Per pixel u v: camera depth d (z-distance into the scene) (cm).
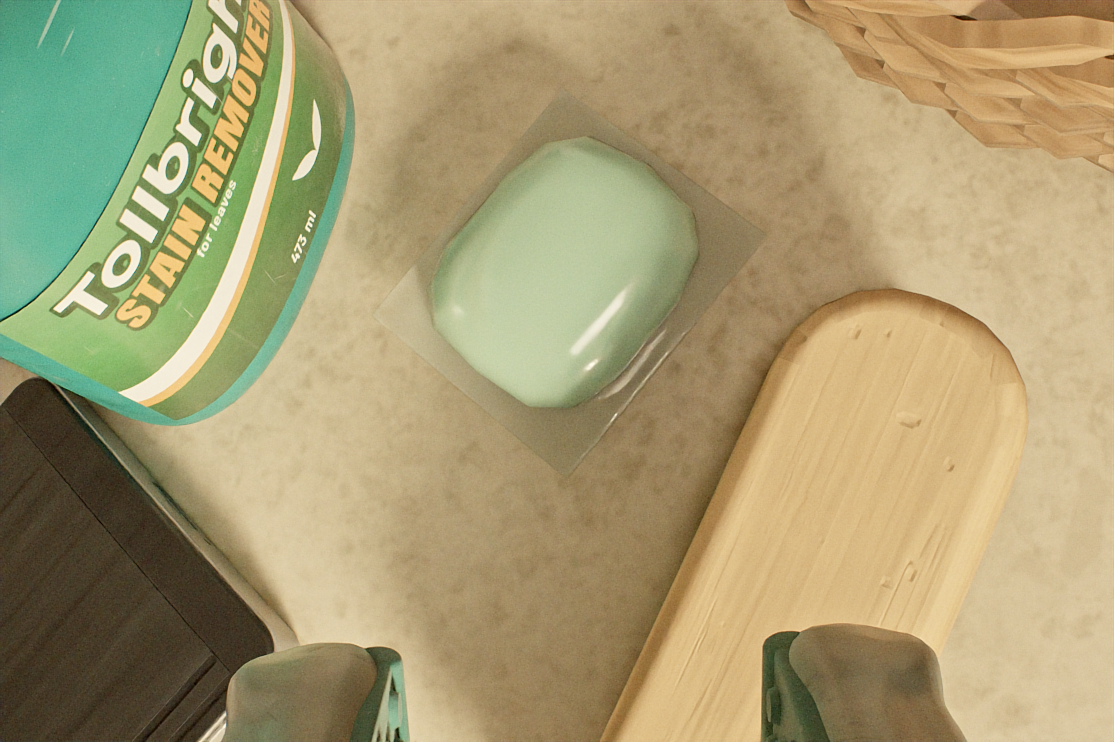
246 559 28.8
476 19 30.6
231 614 27.1
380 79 30.7
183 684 27.0
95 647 27.6
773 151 28.4
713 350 27.7
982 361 22.5
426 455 28.5
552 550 27.5
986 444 22.2
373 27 31.1
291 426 29.3
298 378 29.5
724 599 22.5
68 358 24.7
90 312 23.8
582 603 27.1
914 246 27.3
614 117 29.3
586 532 27.4
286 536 28.7
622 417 27.8
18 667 27.9
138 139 22.9
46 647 27.8
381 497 28.5
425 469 28.4
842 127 28.2
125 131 22.6
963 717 25.1
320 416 29.2
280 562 28.6
